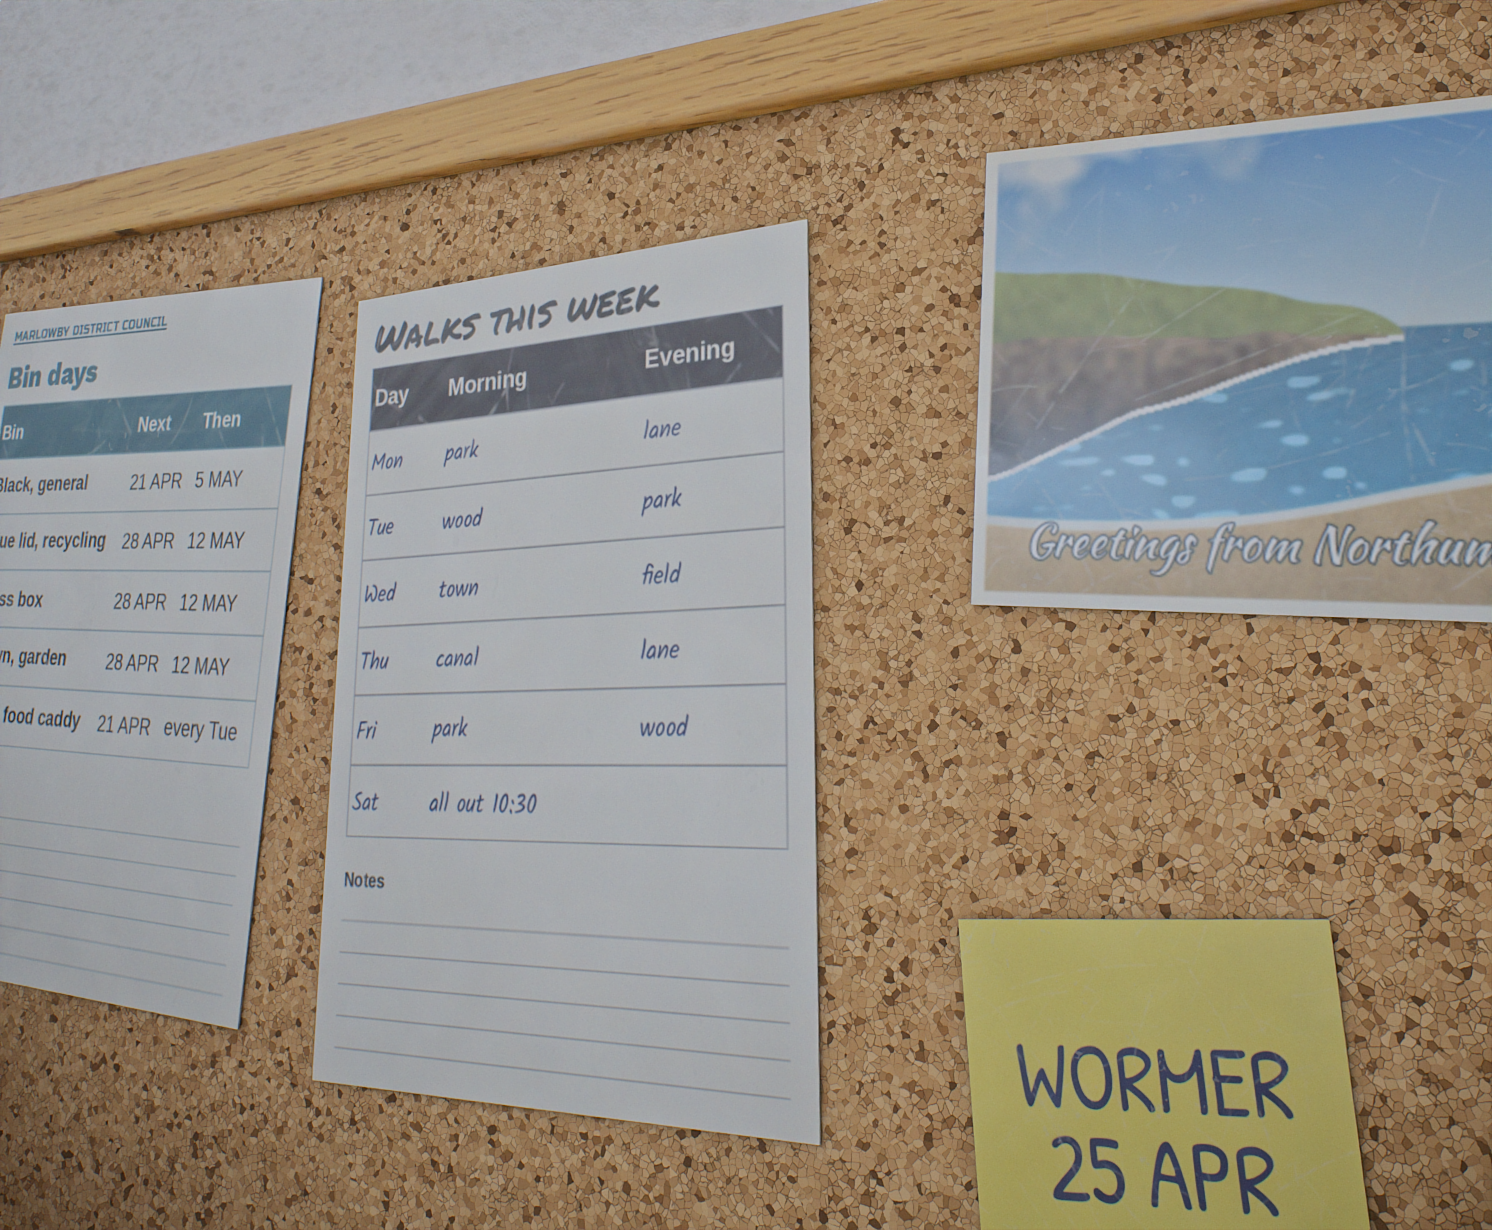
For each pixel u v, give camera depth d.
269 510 0.432
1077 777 0.310
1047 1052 0.301
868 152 0.364
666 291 0.382
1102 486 0.319
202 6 0.509
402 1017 0.375
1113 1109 0.293
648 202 0.392
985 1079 0.305
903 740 0.329
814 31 0.371
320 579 0.419
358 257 0.438
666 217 0.389
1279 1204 0.276
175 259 0.475
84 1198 0.413
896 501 0.342
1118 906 0.301
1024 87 0.348
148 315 0.474
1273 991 0.284
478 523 0.396
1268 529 0.301
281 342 0.444
